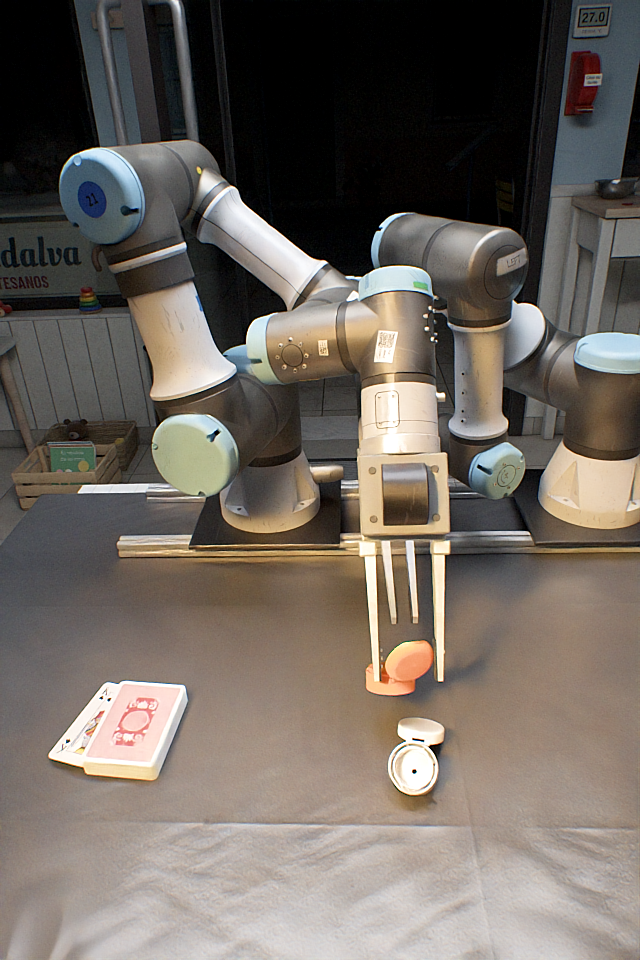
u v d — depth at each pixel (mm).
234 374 664
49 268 2673
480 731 576
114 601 754
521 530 844
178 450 655
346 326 551
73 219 581
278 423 744
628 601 716
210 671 652
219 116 2088
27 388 2773
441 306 736
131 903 462
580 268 2465
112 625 718
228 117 2194
